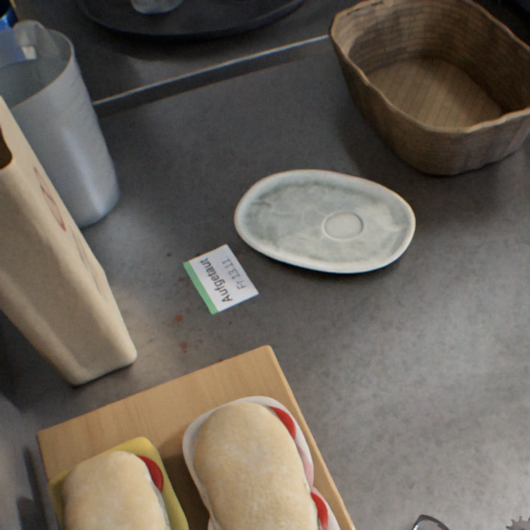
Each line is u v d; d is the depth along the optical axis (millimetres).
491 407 504
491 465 484
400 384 513
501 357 523
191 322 540
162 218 590
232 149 627
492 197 596
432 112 639
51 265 401
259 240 566
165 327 538
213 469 422
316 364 521
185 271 563
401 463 485
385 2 623
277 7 728
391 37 649
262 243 564
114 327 479
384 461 486
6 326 542
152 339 533
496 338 530
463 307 543
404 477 481
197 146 630
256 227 573
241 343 530
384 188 586
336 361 522
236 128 641
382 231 569
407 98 649
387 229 570
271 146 628
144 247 575
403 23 644
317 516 421
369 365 520
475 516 468
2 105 387
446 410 503
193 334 535
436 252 568
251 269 562
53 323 445
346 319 539
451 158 576
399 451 489
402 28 648
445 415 501
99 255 573
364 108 619
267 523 405
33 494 464
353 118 645
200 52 698
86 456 470
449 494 475
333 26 600
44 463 468
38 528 447
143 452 448
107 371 515
